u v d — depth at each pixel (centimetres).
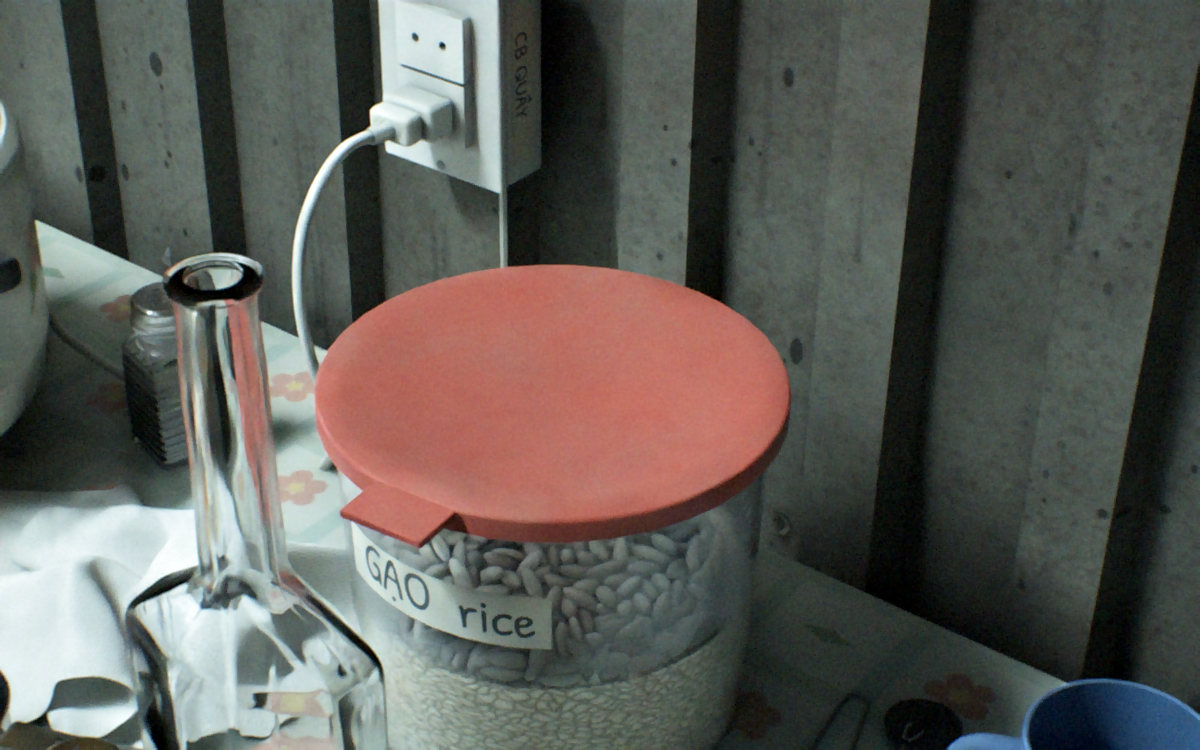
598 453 81.5
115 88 131.1
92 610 93.5
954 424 99.0
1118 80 82.8
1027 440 96.6
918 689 94.7
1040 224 90.8
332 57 113.0
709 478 79.5
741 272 103.5
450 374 86.6
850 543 103.9
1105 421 90.6
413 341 89.0
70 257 130.5
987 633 103.6
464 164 104.4
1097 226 86.5
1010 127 89.6
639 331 89.9
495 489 79.3
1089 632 96.5
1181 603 95.0
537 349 88.5
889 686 94.9
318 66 114.1
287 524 105.5
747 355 87.7
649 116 99.9
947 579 103.7
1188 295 87.6
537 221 111.3
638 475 80.2
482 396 85.1
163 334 105.3
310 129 116.9
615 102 103.9
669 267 103.6
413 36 102.0
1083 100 86.7
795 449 106.6
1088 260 87.5
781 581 101.7
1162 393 90.2
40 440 112.1
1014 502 98.7
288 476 109.3
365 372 86.7
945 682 95.2
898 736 91.1
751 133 99.1
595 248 109.5
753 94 98.0
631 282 93.2
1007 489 98.7
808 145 97.2
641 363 87.6
